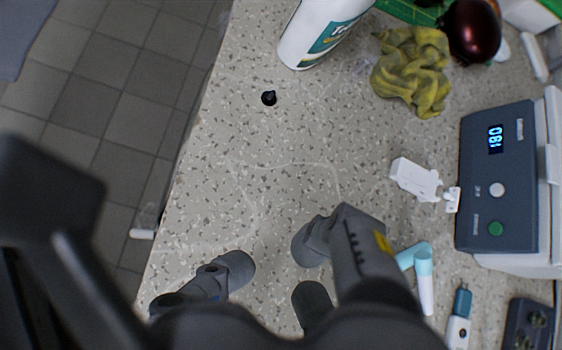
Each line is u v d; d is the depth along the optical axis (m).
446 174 0.418
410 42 0.449
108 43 1.235
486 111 0.402
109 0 1.281
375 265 0.097
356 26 0.438
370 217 0.144
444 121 0.441
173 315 0.076
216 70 0.362
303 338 0.078
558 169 0.306
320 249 0.170
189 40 1.336
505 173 0.355
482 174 0.379
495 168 0.367
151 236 0.616
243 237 0.324
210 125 0.344
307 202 0.353
